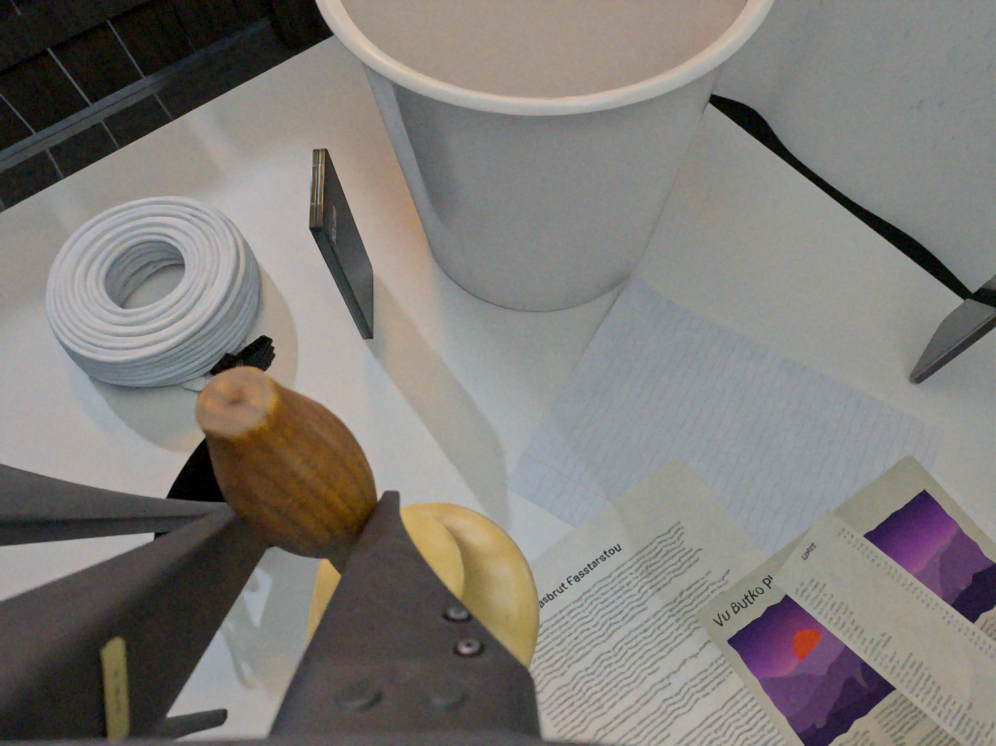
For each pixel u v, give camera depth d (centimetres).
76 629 8.1
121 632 8.8
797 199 63.6
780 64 62.7
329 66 73.2
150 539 51.7
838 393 55.0
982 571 48.7
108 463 54.4
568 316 58.9
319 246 45.9
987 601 47.8
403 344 58.3
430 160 43.4
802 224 62.3
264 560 50.7
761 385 55.5
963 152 52.8
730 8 43.9
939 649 46.5
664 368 56.2
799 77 61.0
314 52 74.3
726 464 52.6
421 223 57.8
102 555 51.3
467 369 57.0
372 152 67.8
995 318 45.0
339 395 56.4
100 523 18.1
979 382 55.1
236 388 10.6
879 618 47.4
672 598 48.5
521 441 54.1
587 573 49.5
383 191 65.6
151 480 53.7
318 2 38.4
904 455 52.6
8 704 6.8
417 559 10.6
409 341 58.4
